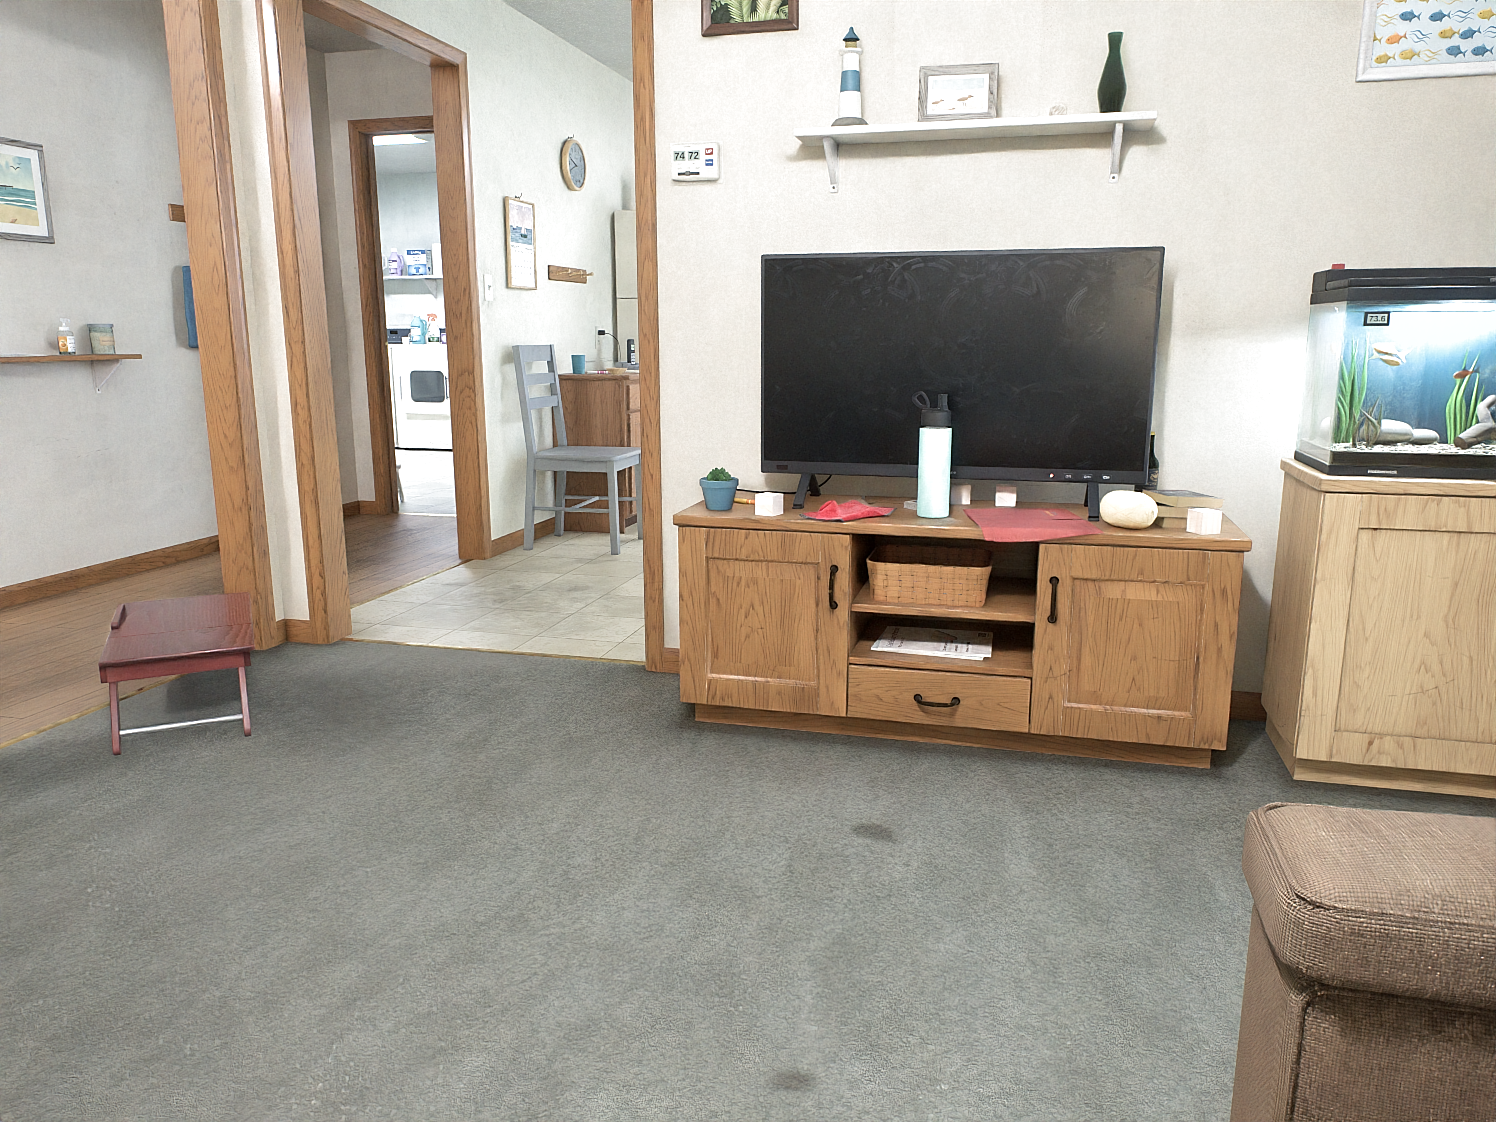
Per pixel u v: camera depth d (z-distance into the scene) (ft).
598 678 10.392
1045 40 8.636
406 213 32.314
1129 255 8.232
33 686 10.171
